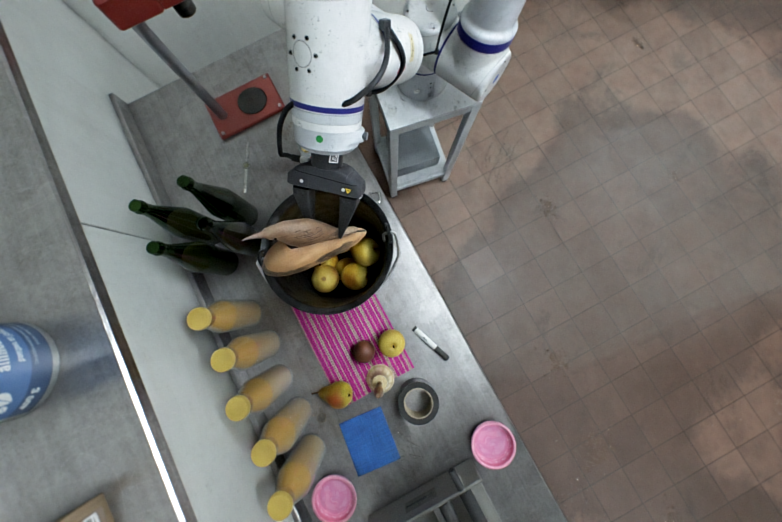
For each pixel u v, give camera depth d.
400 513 0.802
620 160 1.926
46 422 0.335
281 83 1.071
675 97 1.974
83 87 0.919
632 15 2.064
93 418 0.334
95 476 0.326
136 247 0.790
